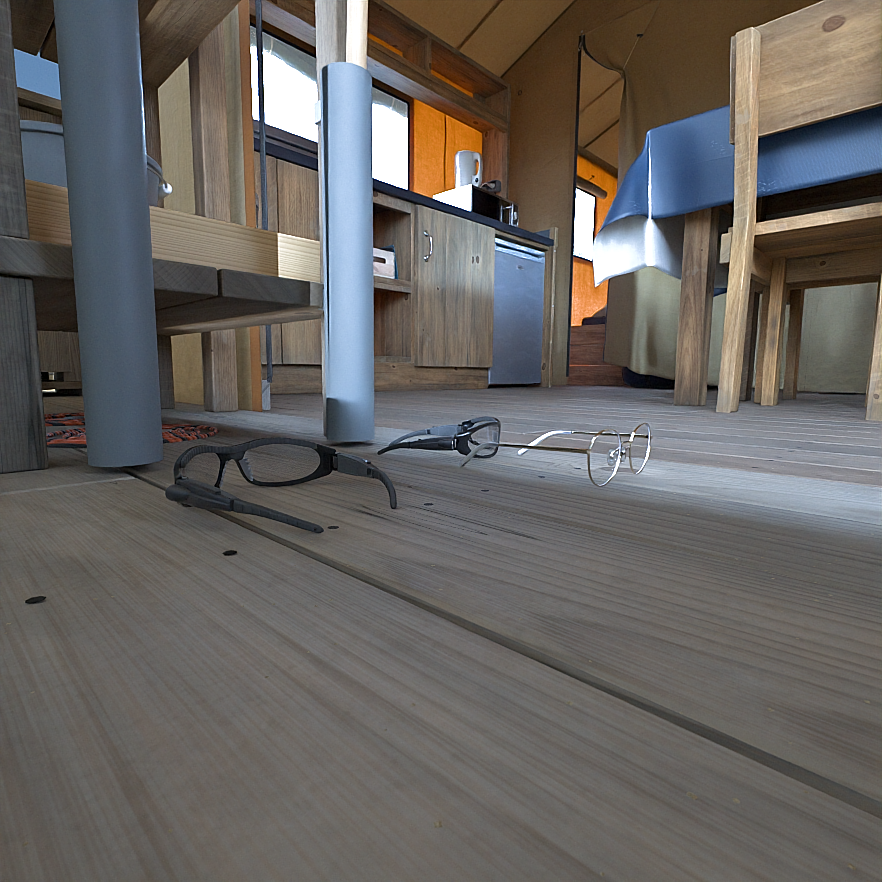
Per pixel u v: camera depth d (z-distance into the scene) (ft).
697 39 9.250
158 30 3.165
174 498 0.991
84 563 0.817
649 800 0.372
